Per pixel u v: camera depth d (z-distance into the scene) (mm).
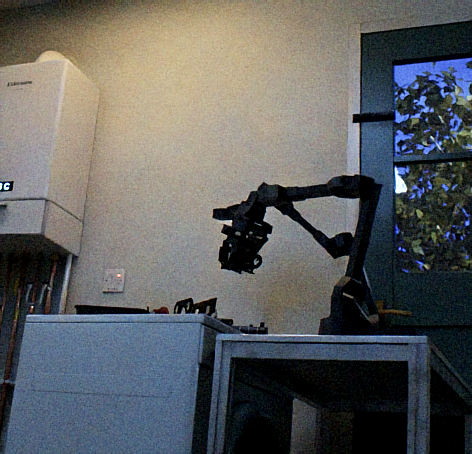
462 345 2735
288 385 2447
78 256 3497
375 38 3313
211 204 3336
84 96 3655
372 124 3176
